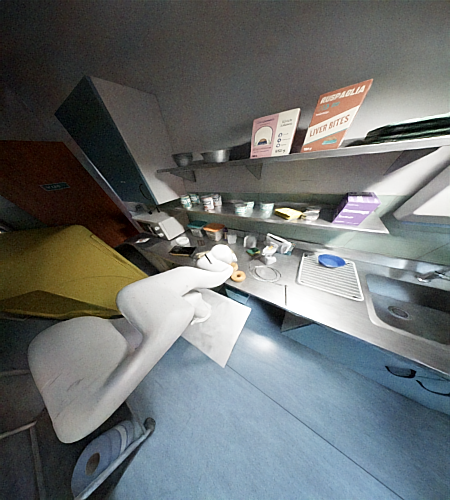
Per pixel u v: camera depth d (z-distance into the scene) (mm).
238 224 1098
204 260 435
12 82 1154
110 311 1146
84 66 750
